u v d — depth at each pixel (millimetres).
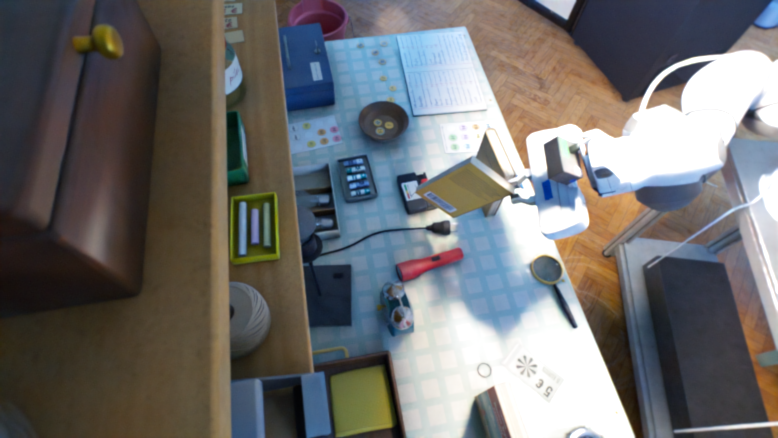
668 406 1436
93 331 170
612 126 2215
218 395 162
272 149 648
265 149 648
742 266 1854
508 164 944
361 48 1373
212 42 251
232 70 637
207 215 196
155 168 208
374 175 1142
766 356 1625
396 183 1132
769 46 2534
